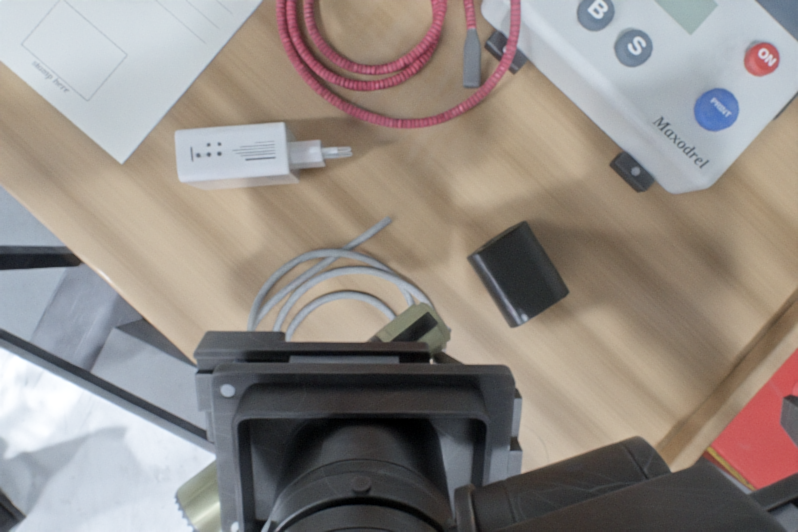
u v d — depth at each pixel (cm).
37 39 41.8
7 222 118.6
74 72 41.9
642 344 43.4
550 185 43.1
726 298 43.5
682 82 38.1
